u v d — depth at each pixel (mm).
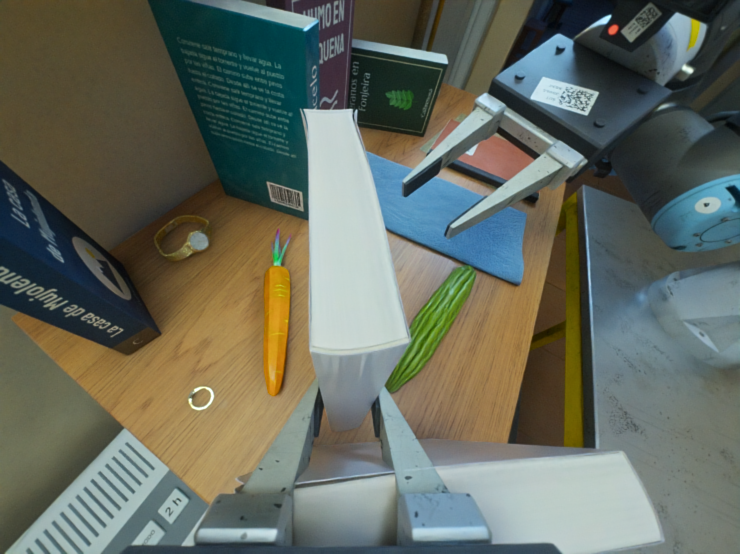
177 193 367
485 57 1586
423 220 385
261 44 208
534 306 339
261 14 198
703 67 197
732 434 260
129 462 416
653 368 290
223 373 257
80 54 221
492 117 176
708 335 294
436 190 423
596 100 159
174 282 301
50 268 157
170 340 267
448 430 253
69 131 240
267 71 223
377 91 458
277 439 91
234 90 246
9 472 353
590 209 429
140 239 326
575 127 155
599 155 163
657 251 394
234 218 360
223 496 64
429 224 382
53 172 245
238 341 275
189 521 388
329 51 334
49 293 166
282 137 273
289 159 293
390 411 110
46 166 239
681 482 232
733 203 166
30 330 257
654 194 206
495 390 277
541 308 1296
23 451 356
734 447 253
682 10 127
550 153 159
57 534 364
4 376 292
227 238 341
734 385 290
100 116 254
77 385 380
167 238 331
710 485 233
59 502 383
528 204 448
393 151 484
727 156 173
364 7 500
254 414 242
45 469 403
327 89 369
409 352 258
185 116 324
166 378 249
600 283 347
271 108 250
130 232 338
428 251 368
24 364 305
